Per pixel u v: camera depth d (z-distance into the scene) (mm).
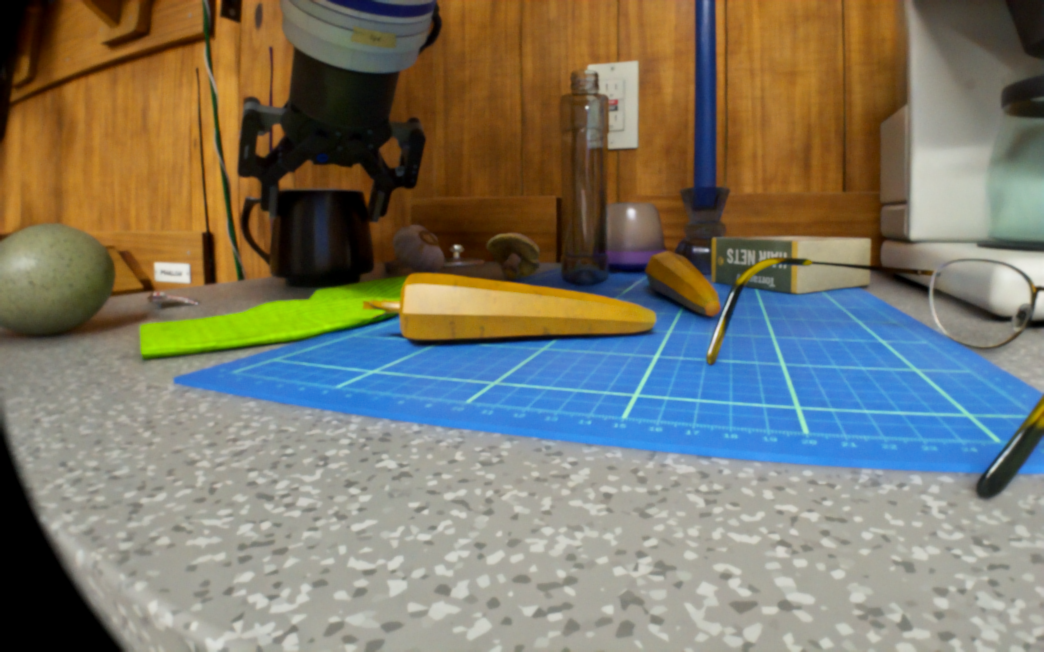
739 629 73
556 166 742
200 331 245
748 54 657
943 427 138
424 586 82
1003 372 185
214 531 93
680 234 660
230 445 132
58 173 1133
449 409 159
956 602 74
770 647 69
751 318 303
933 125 423
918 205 430
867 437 135
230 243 853
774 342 244
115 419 143
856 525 98
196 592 75
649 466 127
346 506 106
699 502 110
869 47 614
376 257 840
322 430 146
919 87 424
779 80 648
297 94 362
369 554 90
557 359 215
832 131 633
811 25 632
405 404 162
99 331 259
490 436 145
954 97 416
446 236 759
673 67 686
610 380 187
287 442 136
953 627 68
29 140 1187
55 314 231
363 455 131
